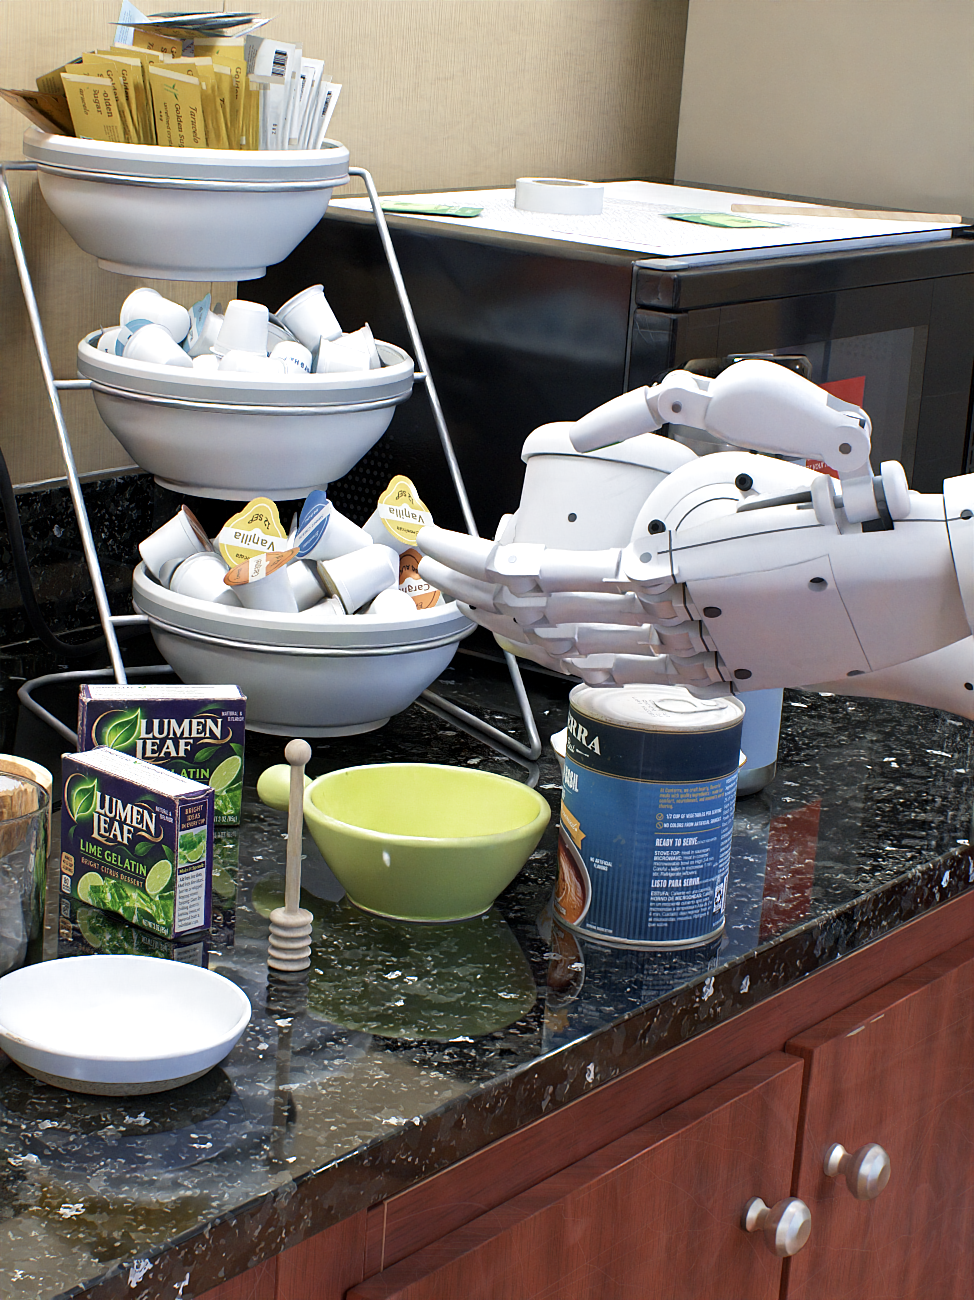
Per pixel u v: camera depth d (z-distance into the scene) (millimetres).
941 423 2016
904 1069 1561
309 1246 1147
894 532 839
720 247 1786
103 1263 1006
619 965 1333
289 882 1291
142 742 1467
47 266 1808
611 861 1354
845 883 1472
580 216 1916
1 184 1661
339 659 1537
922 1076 1584
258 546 1569
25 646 1819
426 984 1292
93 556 1571
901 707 1822
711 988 1333
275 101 1699
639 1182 1331
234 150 1672
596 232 1822
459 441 1793
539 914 1394
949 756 1718
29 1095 1142
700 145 2263
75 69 1654
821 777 1656
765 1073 1430
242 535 1569
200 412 1590
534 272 1736
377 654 1533
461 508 1700
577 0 2234
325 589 1600
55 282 1817
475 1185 1245
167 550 1594
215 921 1353
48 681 1732
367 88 2039
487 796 1440
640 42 2321
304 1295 1152
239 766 1486
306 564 1596
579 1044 1241
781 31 2202
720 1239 1415
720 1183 1402
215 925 1347
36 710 1664
